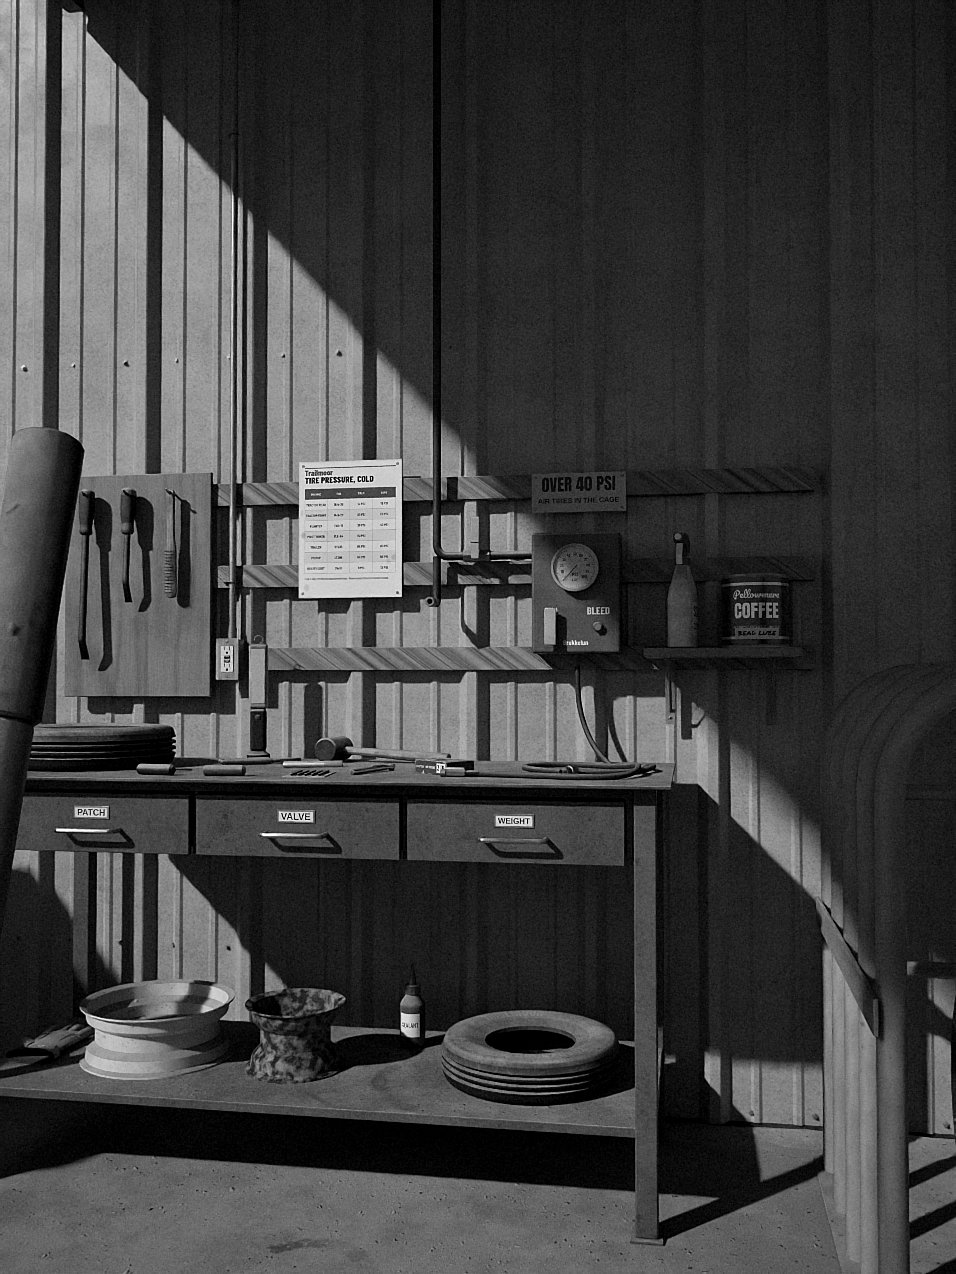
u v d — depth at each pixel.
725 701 2.919
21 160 3.296
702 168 2.942
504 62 3.064
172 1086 2.549
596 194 2.991
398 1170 2.635
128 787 2.531
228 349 3.175
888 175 2.891
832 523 2.862
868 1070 2.026
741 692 2.920
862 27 2.911
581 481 2.959
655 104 2.994
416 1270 2.192
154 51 3.216
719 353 2.929
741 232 2.949
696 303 2.959
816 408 2.905
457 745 3.040
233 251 3.116
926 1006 2.822
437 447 2.983
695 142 2.970
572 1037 2.649
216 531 3.163
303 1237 2.321
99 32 3.265
